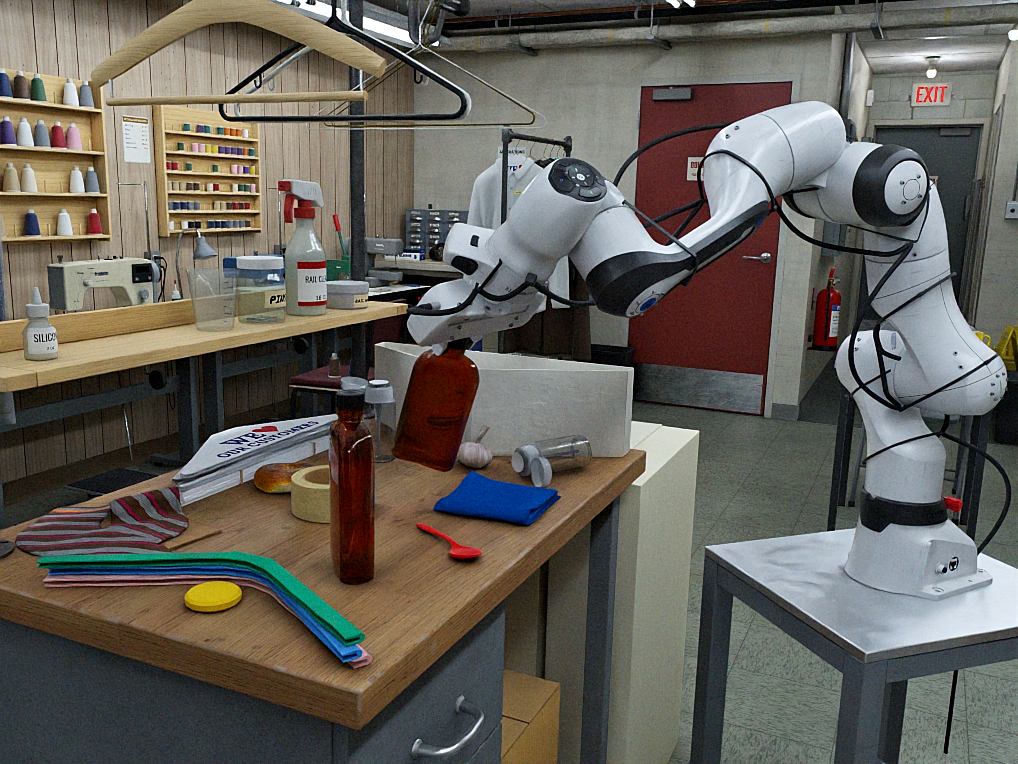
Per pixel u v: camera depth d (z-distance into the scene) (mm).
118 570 1016
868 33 6213
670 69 5654
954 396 1296
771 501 4146
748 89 5481
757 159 1136
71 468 4136
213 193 4684
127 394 4016
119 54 1173
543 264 1079
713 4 5402
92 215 4025
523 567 1128
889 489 1389
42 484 4008
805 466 4712
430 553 1118
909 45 6647
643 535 1761
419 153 6502
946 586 1400
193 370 4273
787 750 2266
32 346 1073
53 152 3874
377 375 1738
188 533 1154
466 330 1172
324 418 1588
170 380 4237
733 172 1133
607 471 1472
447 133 6381
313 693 829
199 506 1265
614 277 1060
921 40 6444
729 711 2431
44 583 1010
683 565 2123
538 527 1215
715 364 5846
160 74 4364
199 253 4316
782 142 1145
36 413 3612
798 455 4915
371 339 4222
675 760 2213
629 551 1742
